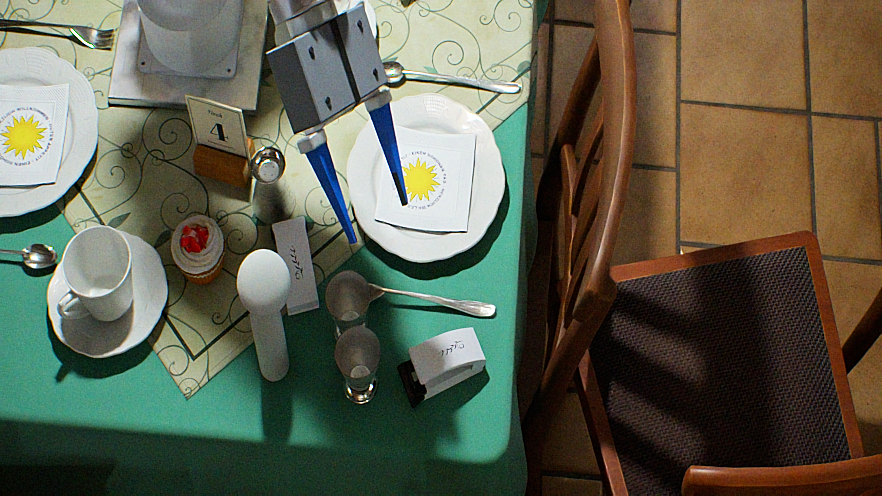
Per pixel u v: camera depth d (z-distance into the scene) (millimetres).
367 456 1585
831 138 2720
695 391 1938
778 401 1941
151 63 1764
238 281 1437
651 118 2718
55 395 1587
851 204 2658
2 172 1694
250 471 1623
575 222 1873
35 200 1670
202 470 1637
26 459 1628
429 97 1763
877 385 2498
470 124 1753
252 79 1769
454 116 1758
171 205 1699
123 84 1754
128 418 1580
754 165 2684
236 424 1583
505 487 1628
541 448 1875
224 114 1643
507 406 1611
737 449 1906
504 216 1720
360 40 1400
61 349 1611
